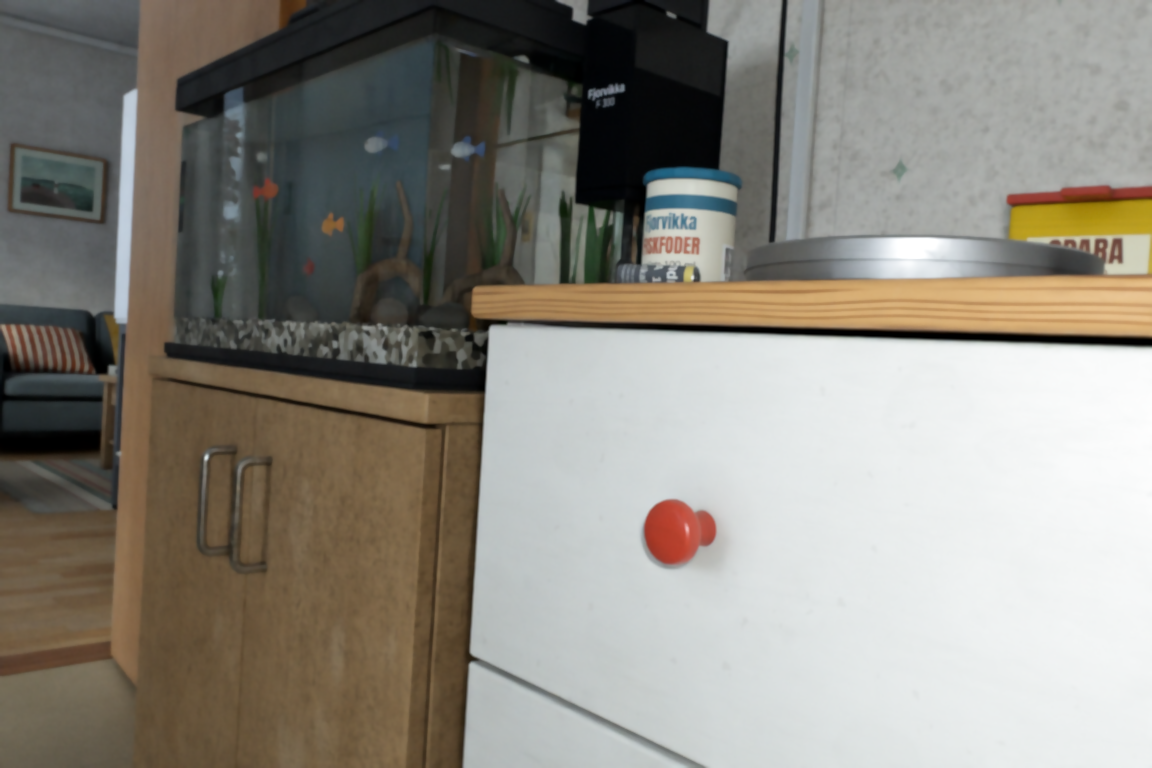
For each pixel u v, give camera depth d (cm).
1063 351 35.9
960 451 38.7
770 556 45.6
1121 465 34.3
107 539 326.0
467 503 79.3
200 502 101.5
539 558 58.4
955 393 39.0
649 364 51.8
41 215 580.2
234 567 95.2
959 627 38.6
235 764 102.0
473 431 79.2
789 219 96.2
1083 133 76.8
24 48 569.7
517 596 59.9
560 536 57.0
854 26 92.6
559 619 56.9
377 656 80.7
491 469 62.3
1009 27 81.4
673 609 50.1
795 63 97.6
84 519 356.5
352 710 83.6
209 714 107.5
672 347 50.6
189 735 111.8
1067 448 35.7
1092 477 35.0
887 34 89.9
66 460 499.2
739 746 46.7
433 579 77.8
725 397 47.9
